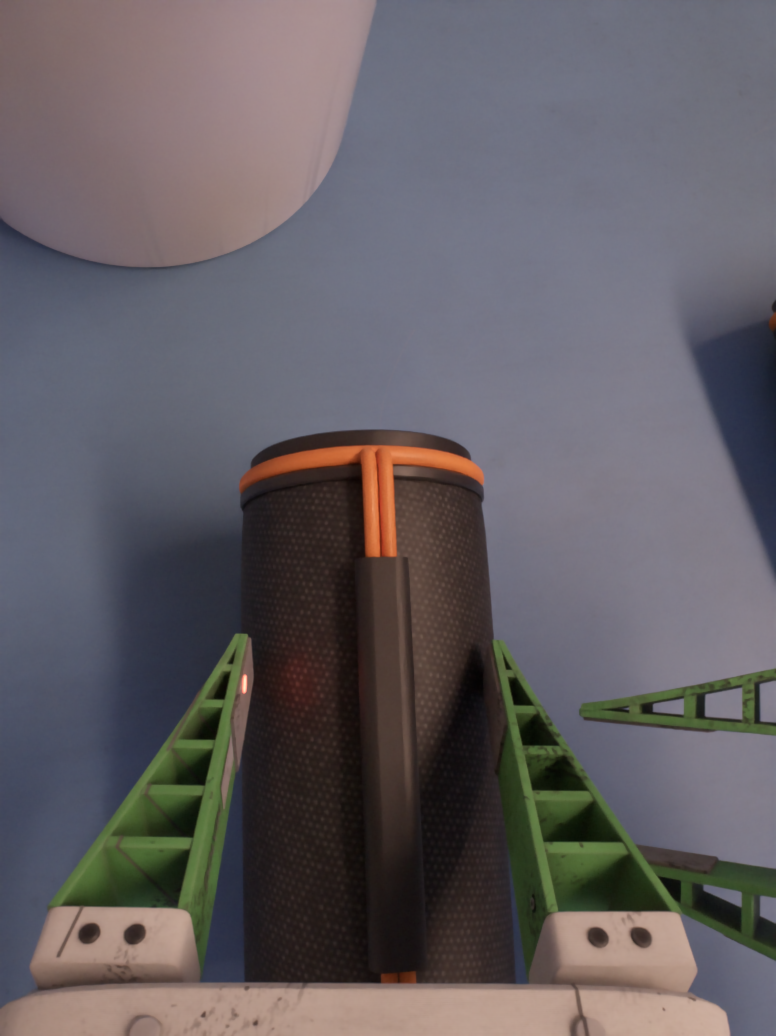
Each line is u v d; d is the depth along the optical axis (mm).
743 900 209
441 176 427
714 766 392
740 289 442
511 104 441
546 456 408
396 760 231
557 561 399
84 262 391
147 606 367
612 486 410
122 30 230
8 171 312
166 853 186
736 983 375
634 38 461
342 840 236
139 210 335
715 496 418
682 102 458
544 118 443
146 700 360
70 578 365
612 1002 153
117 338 387
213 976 344
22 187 324
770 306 442
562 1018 150
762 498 421
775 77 471
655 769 388
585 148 443
